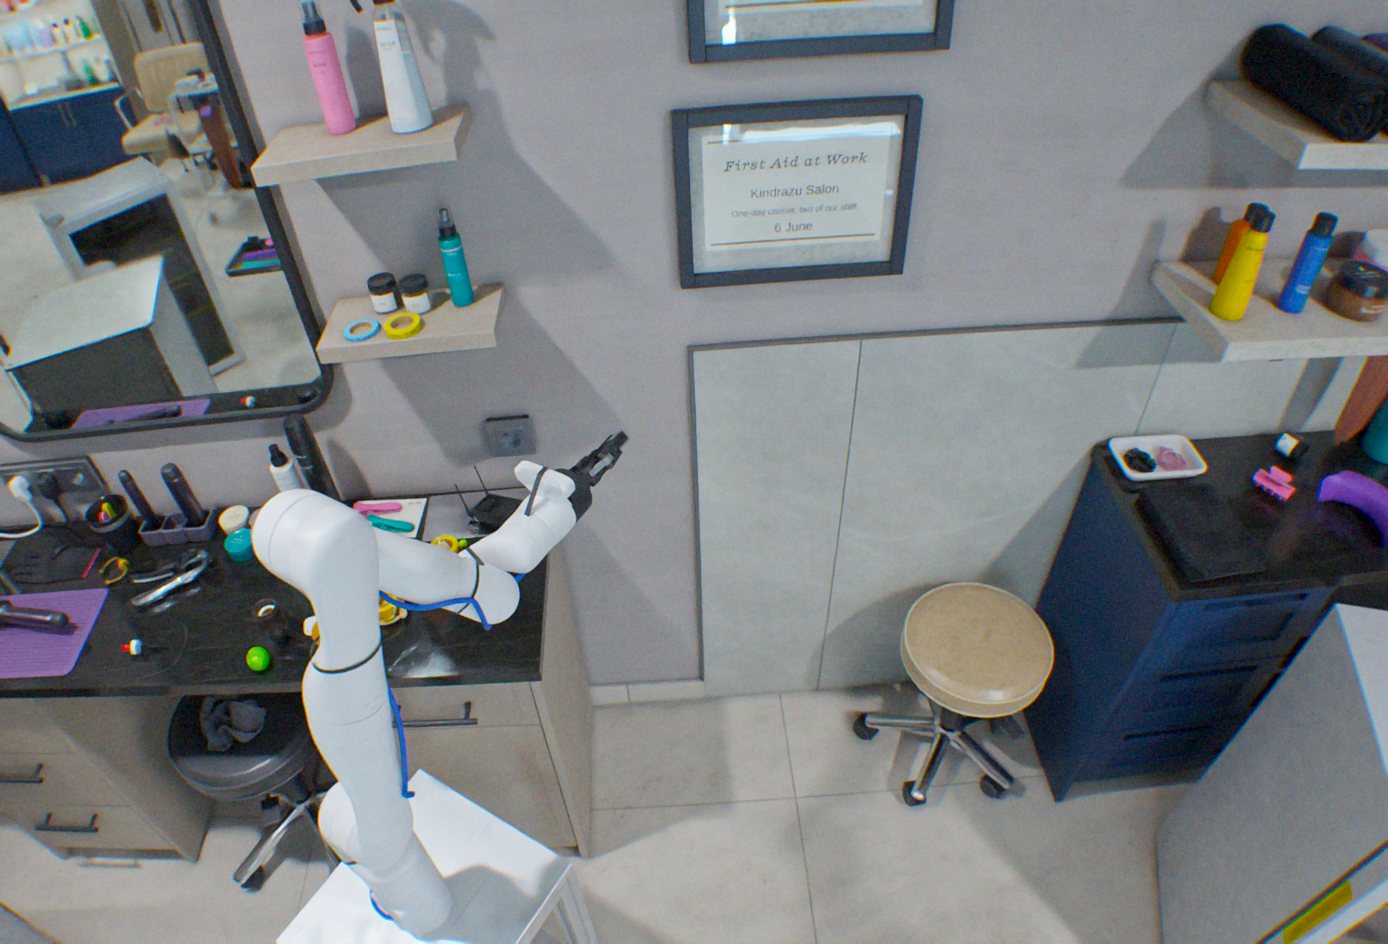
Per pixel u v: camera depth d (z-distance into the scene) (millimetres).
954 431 1620
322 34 1076
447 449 1658
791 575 1906
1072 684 1806
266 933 1874
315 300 1424
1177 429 1615
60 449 1644
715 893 1866
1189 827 1645
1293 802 1261
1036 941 1705
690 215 1302
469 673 1391
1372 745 1075
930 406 1578
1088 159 1249
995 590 1838
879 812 1963
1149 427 1611
